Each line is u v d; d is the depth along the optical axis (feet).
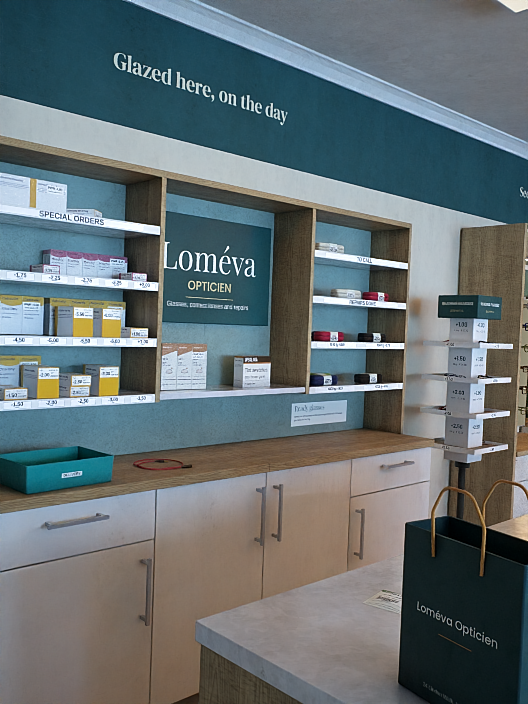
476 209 14.409
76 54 8.283
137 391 8.506
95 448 8.659
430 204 13.301
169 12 9.064
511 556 3.072
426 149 13.123
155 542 7.687
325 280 11.337
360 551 9.931
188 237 9.330
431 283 13.457
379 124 12.151
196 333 9.625
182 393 8.546
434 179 13.348
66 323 7.669
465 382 11.730
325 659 3.462
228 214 9.900
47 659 6.885
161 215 8.192
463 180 14.026
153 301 8.297
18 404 7.136
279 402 10.774
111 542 7.308
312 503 9.380
